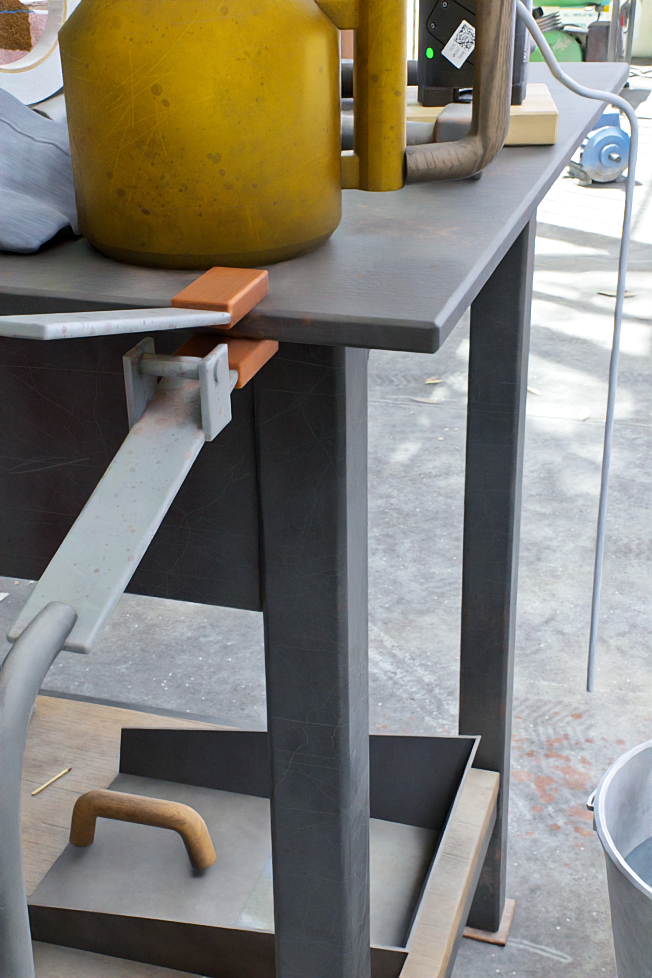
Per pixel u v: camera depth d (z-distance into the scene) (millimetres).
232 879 1052
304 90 532
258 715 1565
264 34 517
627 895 1013
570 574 1854
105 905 1031
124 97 521
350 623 614
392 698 1592
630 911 1017
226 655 1682
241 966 948
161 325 424
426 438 2286
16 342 603
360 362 581
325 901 675
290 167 539
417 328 486
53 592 412
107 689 1620
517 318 1007
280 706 636
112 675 1647
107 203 545
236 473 597
